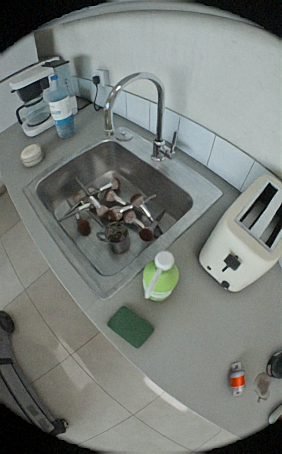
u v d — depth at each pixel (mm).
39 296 1341
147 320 479
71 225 797
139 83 677
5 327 1049
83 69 831
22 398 719
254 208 503
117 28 496
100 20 492
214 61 413
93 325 1271
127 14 414
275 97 369
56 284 1398
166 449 763
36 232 588
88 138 812
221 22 289
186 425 891
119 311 458
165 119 719
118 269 717
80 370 1098
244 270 403
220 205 651
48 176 708
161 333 463
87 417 900
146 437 833
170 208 798
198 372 410
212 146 651
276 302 494
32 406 732
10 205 1738
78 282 520
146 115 777
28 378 1001
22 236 1578
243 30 273
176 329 468
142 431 865
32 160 708
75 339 1211
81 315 1300
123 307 463
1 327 1053
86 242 763
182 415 941
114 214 771
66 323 1262
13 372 863
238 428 303
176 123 694
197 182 692
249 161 571
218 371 408
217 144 625
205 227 610
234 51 346
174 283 403
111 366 1133
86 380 1063
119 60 639
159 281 389
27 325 1219
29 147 709
